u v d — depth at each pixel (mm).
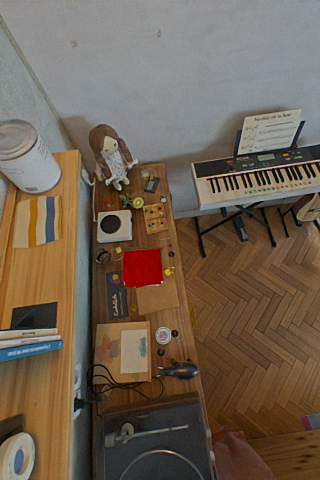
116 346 823
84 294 894
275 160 1091
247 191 1037
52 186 519
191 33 688
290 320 1531
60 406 353
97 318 886
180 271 949
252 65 804
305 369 1414
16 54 653
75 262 455
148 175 1153
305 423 1302
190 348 831
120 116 920
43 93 772
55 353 384
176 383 789
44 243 465
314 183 1038
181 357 820
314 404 1341
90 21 628
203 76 815
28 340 310
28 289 430
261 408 1343
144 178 1152
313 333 1494
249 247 1753
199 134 1070
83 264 928
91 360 824
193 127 1026
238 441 1157
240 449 1086
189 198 1620
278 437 1222
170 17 644
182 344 837
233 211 1887
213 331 1523
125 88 816
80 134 974
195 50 733
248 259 1715
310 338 1482
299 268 1672
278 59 797
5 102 570
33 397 360
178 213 1798
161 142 1083
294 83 892
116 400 776
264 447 1153
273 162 1087
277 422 1314
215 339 1503
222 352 1470
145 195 1110
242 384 1395
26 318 385
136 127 981
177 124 997
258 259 1712
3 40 599
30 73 709
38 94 751
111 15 622
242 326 1528
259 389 1381
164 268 957
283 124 1005
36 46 663
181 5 623
